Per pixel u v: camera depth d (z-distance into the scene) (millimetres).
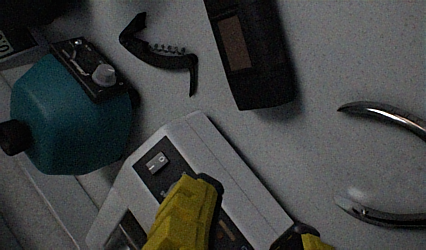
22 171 707
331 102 326
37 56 621
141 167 386
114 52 508
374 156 317
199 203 158
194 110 443
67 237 670
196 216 151
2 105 749
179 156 375
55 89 465
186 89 440
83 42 503
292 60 337
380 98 298
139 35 463
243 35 317
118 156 552
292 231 181
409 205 312
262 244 353
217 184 170
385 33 281
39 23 557
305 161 364
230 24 325
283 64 324
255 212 369
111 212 449
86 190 707
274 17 322
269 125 378
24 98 468
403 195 312
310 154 357
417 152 294
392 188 316
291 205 393
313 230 182
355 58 301
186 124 395
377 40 286
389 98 294
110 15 487
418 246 319
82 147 486
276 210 379
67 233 661
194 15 395
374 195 329
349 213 332
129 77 505
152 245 146
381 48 286
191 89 427
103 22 502
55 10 536
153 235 150
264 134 386
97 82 463
